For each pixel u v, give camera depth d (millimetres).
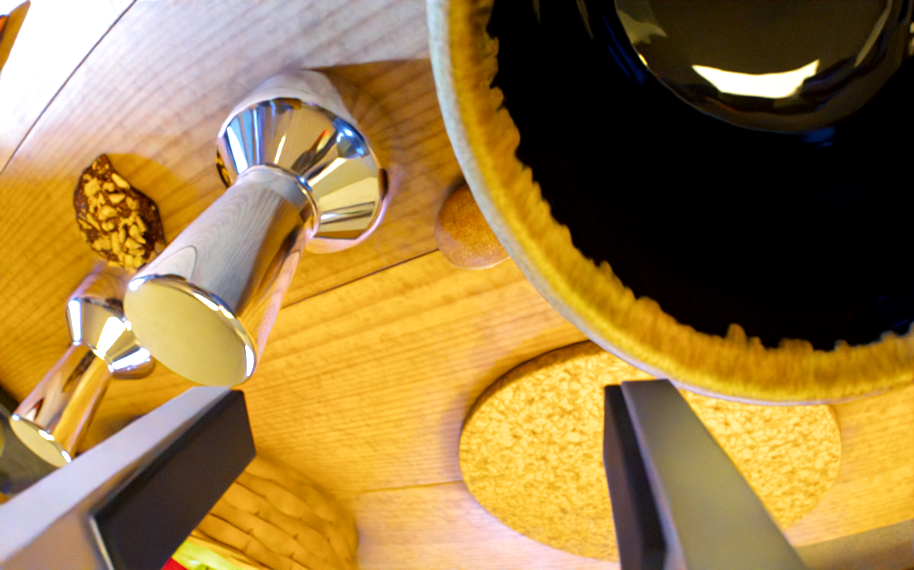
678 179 129
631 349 98
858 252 106
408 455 309
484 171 86
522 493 292
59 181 234
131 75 189
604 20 127
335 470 340
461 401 267
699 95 135
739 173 132
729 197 128
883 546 643
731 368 99
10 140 224
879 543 650
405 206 203
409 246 215
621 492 53
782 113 130
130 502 52
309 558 323
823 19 113
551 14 115
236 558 284
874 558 641
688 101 135
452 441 290
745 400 99
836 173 122
